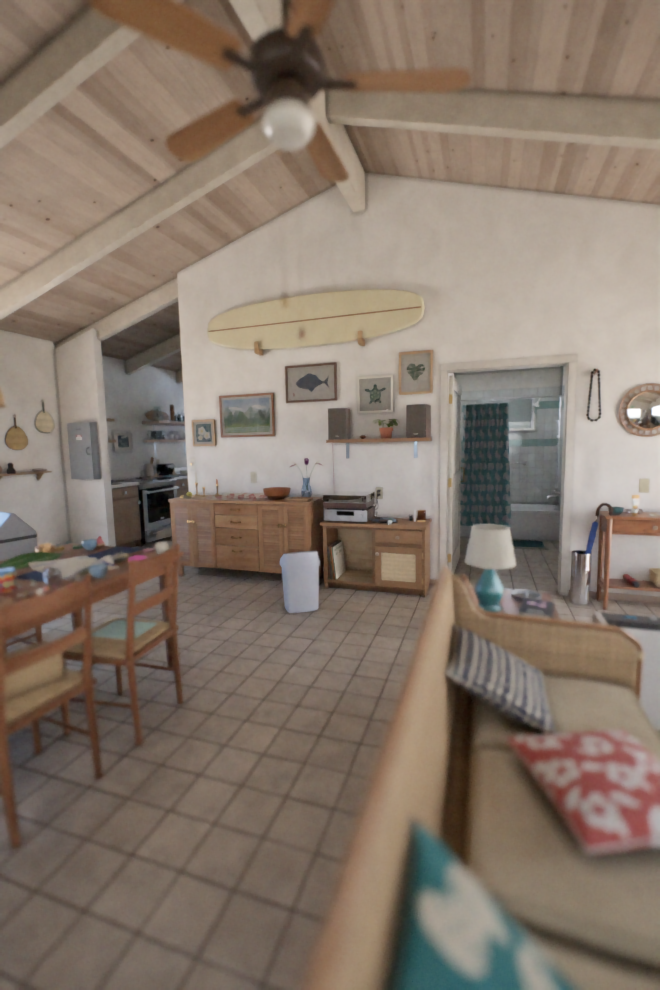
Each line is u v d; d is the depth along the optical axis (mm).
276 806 1798
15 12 2307
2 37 2395
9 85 2599
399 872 779
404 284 4276
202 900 1433
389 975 645
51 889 1480
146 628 2427
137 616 3837
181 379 8097
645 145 2702
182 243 4569
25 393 5405
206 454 5186
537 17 2308
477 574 4817
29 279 4276
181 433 7942
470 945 687
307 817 1742
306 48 1300
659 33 2226
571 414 3931
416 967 643
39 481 5593
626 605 3847
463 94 2931
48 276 4199
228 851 1604
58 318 5250
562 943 966
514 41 2480
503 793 1315
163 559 2277
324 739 2197
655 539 3840
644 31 2236
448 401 4343
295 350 4700
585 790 1174
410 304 4188
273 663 2965
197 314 5027
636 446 3811
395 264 4283
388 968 662
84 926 1363
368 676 2776
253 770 1999
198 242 4633
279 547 4505
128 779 1961
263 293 4746
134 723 2162
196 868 1542
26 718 1682
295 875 1510
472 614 2093
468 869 1101
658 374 3706
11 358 5238
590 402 3885
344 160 3665
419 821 982
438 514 4407
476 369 4159
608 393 3835
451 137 3436
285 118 1342
